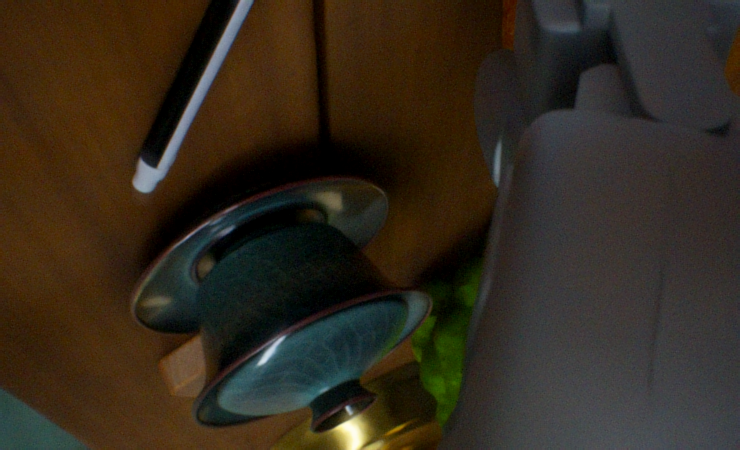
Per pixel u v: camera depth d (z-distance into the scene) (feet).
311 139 1.015
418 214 1.391
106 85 0.758
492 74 0.646
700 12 0.359
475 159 1.314
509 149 0.610
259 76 0.859
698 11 0.360
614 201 0.282
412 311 1.127
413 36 0.937
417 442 2.489
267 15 0.785
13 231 0.877
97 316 1.134
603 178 0.288
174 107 0.795
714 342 0.253
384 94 1.012
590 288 0.265
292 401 1.028
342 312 0.961
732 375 0.248
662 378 0.248
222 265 1.011
